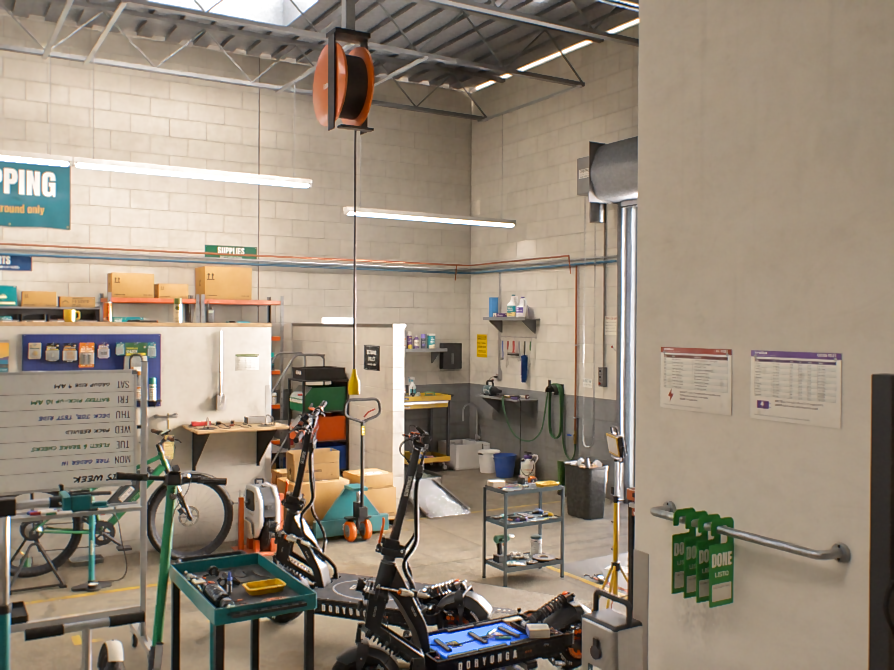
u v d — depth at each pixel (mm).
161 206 9588
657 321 2055
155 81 9542
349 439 8980
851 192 1625
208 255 9850
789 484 1740
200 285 9560
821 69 1680
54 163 7889
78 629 2430
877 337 1580
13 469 4440
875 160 1584
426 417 11318
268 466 7519
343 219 10696
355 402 8856
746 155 1833
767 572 1785
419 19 8975
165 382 7072
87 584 6083
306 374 8767
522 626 4517
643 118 2096
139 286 9053
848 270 1630
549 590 6071
